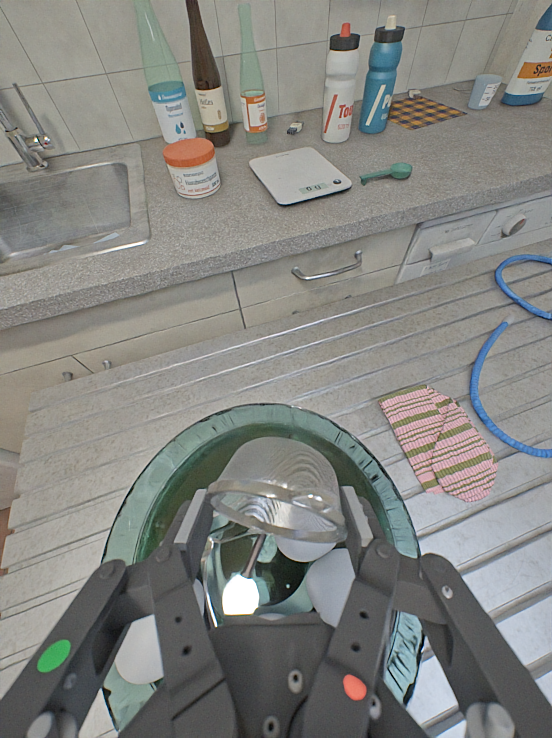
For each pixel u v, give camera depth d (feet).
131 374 1.613
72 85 2.229
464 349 1.593
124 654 0.713
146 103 2.445
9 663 1.006
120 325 1.959
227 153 2.376
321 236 1.743
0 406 2.224
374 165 2.124
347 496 0.461
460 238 2.306
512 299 1.764
